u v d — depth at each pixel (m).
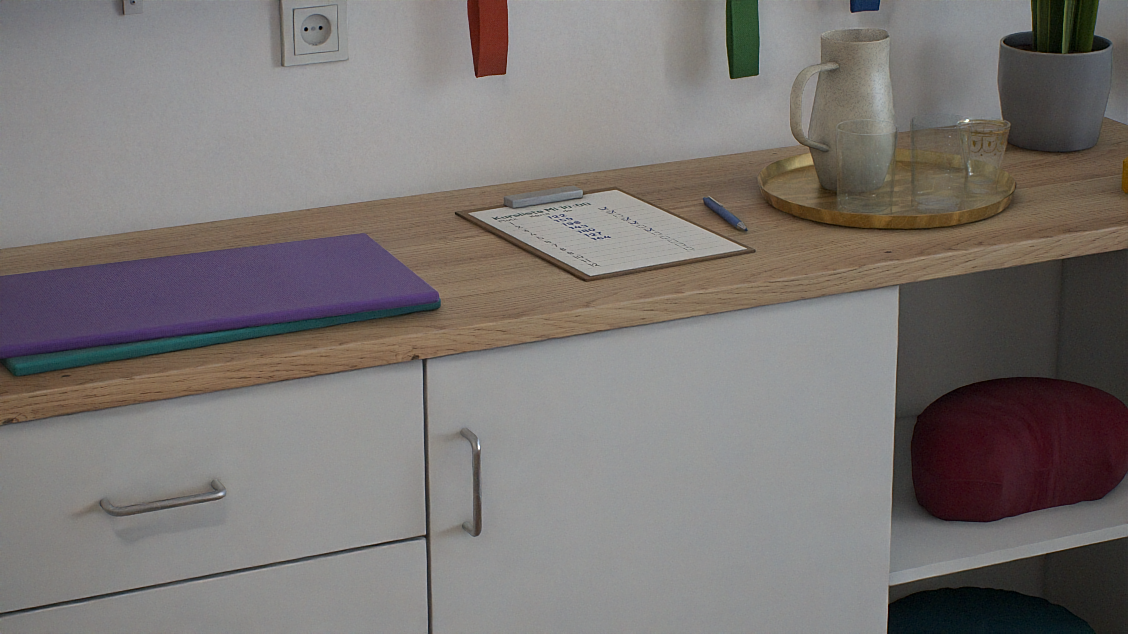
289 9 3.309
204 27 3.280
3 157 3.218
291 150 3.374
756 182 3.491
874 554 3.288
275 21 3.317
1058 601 4.034
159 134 3.294
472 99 3.461
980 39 3.771
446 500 3.010
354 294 2.961
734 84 3.621
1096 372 3.868
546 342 3.009
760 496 3.192
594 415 3.062
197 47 3.283
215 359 2.844
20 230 3.252
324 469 2.934
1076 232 3.271
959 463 3.451
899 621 3.700
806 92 3.673
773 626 3.253
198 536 2.891
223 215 3.359
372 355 2.905
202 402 2.850
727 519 3.181
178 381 2.817
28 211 3.250
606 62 3.529
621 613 3.153
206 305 2.926
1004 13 3.777
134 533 2.858
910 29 3.717
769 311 3.124
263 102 3.340
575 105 3.527
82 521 2.829
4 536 2.796
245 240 3.255
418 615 3.036
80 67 3.228
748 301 3.093
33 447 2.782
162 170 3.308
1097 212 3.353
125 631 2.885
